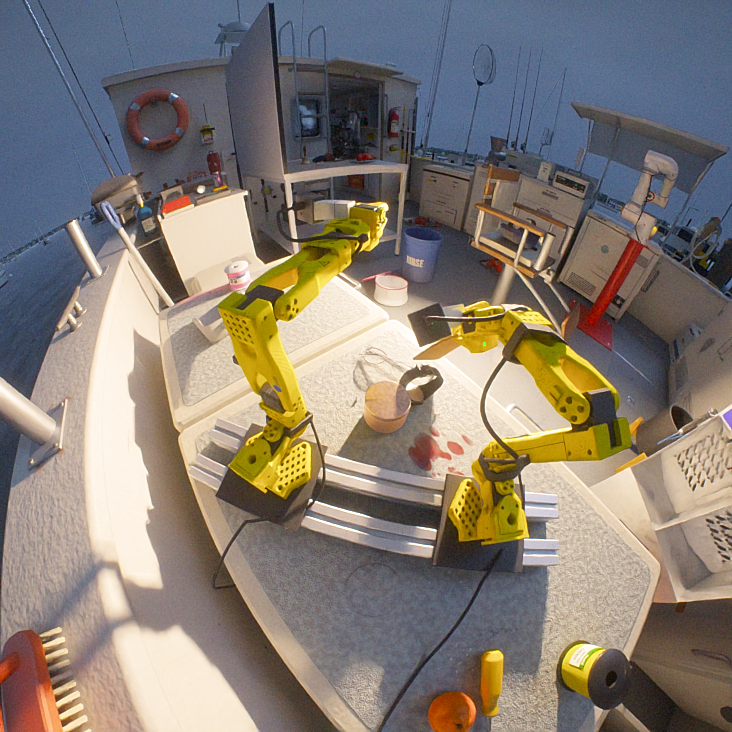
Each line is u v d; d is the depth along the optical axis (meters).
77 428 0.251
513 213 2.149
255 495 0.322
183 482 0.552
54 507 0.170
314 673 0.188
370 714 0.147
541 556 0.247
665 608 0.310
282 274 0.246
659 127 0.638
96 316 0.447
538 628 0.199
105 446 0.307
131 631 0.120
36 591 0.100
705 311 1.091
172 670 0.133
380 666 0.195
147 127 1.295
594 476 0.867
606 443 0.119
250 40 0.710
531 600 0.231
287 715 0.186
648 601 0.166
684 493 0.371
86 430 0.252
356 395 0.493
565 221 1.722
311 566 0.295
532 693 0.135
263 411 0.468
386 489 0.337
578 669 0.125
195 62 1.090
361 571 0.291
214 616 0.283
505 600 0.240
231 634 0.278
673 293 1.340
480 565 0.251
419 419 0.456
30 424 0.195
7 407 0.161
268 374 0.239
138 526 0.279
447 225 2.931
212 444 0.418
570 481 0.350
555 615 0.205
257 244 2.511
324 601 0.261
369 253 2.262
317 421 0.456
